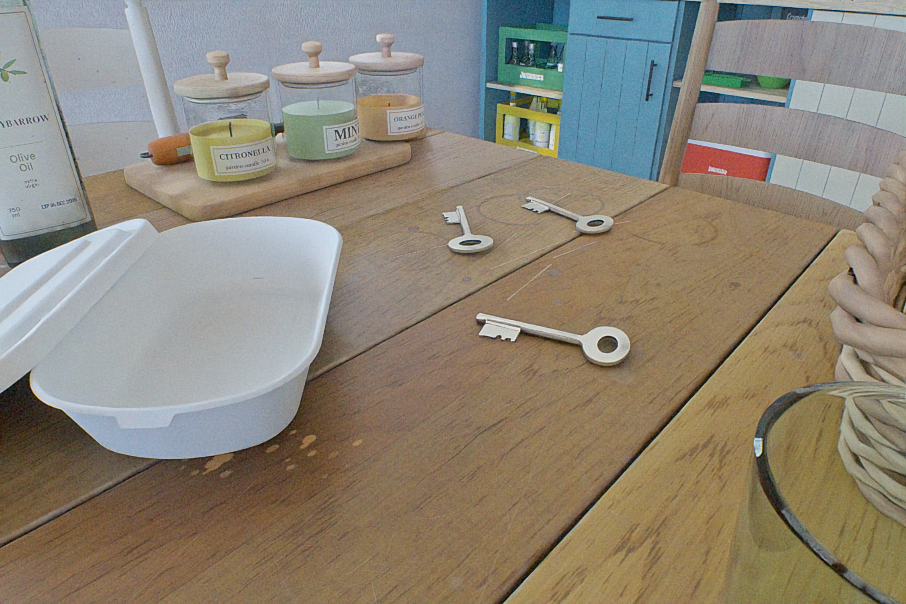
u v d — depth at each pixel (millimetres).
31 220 406
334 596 205
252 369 318
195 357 327
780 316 369
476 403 296
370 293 394
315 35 2222
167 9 1816
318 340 267
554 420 285
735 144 982
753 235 479
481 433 278
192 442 247
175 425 236
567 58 2495
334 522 233
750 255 446
